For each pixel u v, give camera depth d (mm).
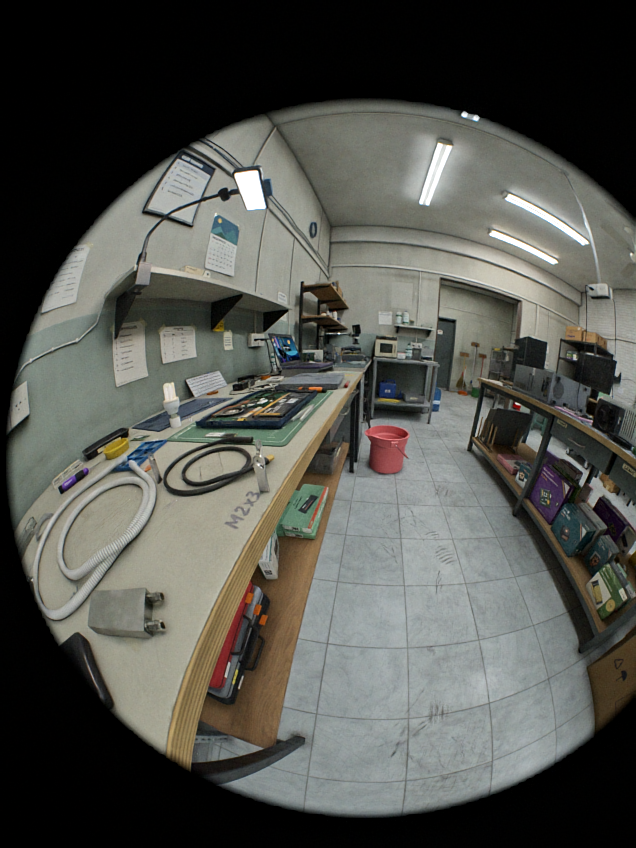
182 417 480
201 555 147
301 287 1605
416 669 535
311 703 398
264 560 589
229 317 889
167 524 167
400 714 371
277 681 333
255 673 338
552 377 922
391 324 2833
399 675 517
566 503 847
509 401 3207
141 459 262
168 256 338
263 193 211
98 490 164
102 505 153
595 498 1417
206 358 807
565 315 2297
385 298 2658
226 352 952
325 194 1208
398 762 178
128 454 272
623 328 1239
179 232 303
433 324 2788
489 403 4889
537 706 240
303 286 1586
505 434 1846
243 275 864
